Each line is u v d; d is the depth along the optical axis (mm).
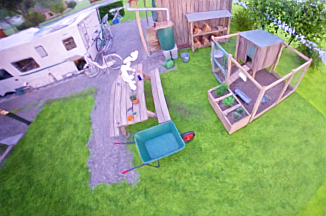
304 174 1641
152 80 2795
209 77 3797
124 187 875
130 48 4444
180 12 4051
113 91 2198
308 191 1285
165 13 3776
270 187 1487
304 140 2337
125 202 656
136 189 957
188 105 2894
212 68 3803
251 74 4118
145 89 3007
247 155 2069
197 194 1272
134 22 6781
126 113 1666
